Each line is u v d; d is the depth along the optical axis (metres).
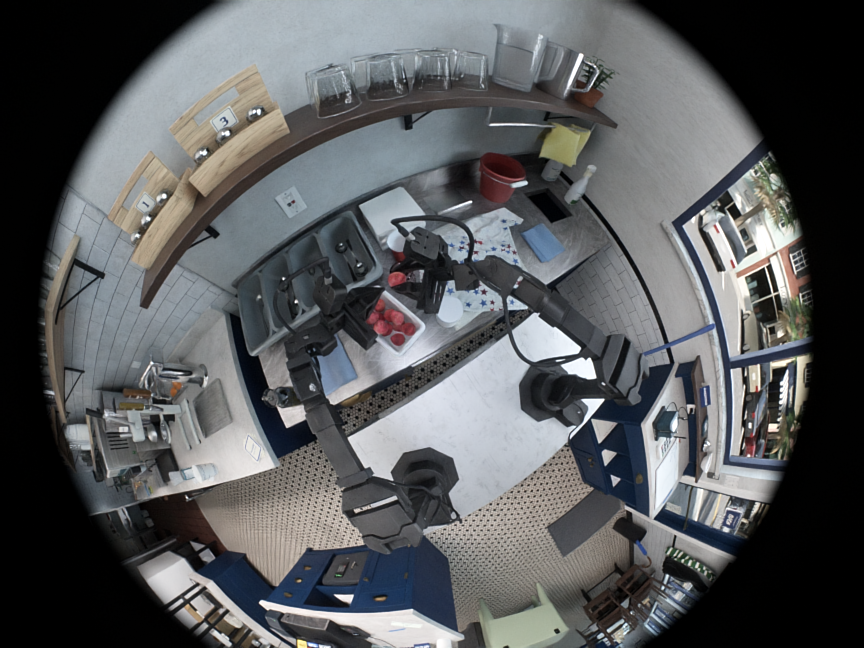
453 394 0.677
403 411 0.665
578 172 0.767
